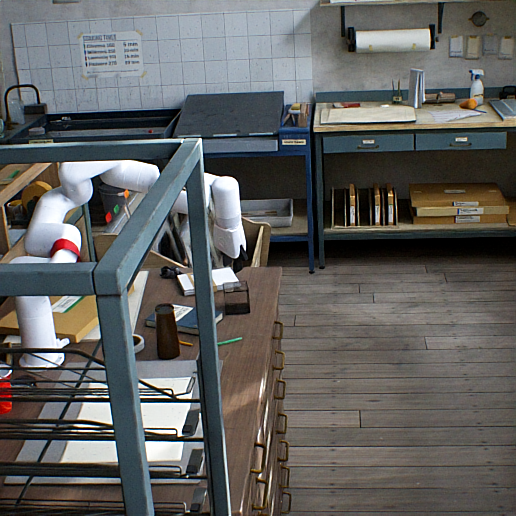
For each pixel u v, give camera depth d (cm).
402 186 584.4
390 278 512.7
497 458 336.6
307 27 551.2
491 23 541.2
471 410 370.8
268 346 243.6
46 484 185.9
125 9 558.0
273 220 529.9
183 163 124.8
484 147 496.2
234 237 249.5
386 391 390.4
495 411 368.8
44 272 87.5
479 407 372.8
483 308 466.7
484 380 394.3
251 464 206.9
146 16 557.4
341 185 587.9
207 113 538.2
